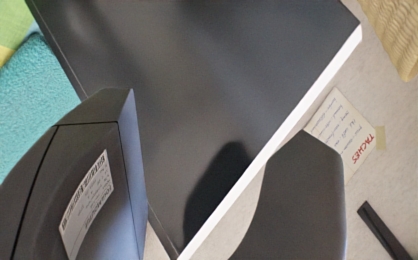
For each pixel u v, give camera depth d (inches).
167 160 8.46
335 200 4.16
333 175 4.49
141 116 8.84
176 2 8.80
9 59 12.31
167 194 8.37
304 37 7.59
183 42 8.62
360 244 23.74
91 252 4.90
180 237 8.15
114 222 5.34
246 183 8.41
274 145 8.14
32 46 12.36
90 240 4.83
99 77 9.43
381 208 23.36
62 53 9.99
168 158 8.45
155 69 8.83
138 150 6.27
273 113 7.66
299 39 7.62
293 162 4.55
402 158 23.05
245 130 7.84
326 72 7.56
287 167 4.45
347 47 7.54
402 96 23.26
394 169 23.19
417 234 22.45
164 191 8.41
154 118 8.70
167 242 8.26
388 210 23.19
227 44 8.21
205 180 8.06
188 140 8.31
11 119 13.42
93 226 4.84
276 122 7.61
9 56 12.49
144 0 9.15
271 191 4.08
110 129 4.76
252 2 8.10
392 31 14.10
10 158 14.55
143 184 6.75
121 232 5.60
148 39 8.99
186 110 8.41
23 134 14.28
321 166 4.59
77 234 4.44
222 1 8.38
